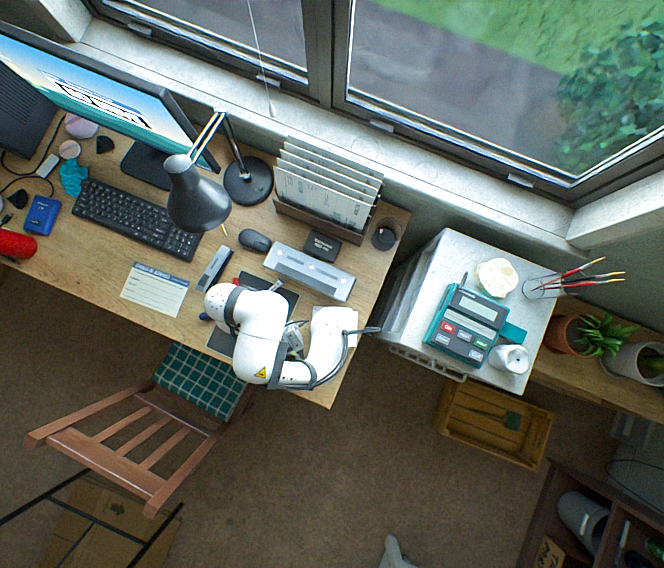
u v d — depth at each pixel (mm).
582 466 1628
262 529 1604
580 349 994
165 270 987
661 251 705
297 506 1615
